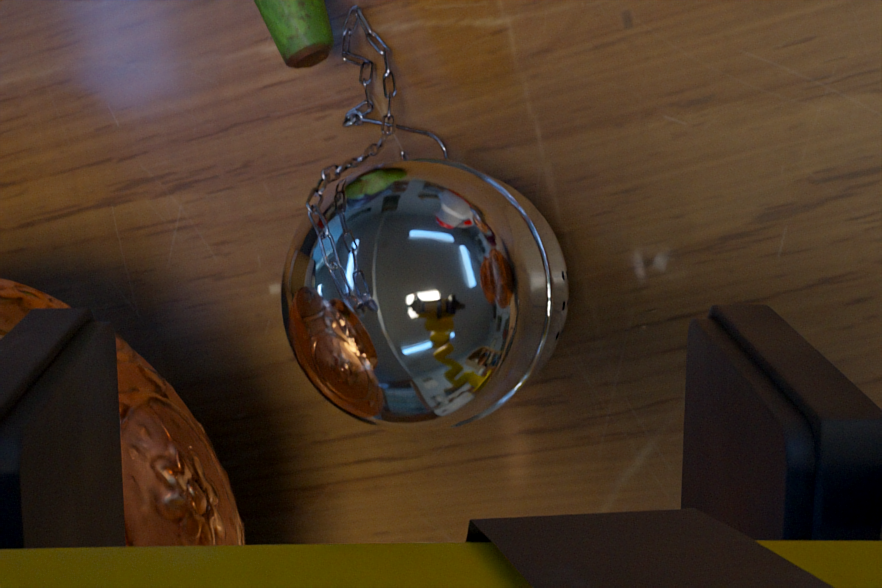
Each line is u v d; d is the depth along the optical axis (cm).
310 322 26.9
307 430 33.7
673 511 7.5
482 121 31.4
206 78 34.1
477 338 26.0
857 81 28.2
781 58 28.8
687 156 29.6
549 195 30.9
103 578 6.5
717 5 29.2
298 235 27.5
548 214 30.9
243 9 33.6
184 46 34.3
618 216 30.3
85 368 12.8
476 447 32.0
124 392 26.7
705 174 29.5
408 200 26.3
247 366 34.2
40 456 11.1
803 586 5.8
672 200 29.8
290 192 33.4
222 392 34.5
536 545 6.7
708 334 13.5
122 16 35.0
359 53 32.5
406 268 25.9
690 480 14.2
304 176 33.3
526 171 31.1
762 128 29.0
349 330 26.3
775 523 11.0
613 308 30.5
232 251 34.2
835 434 10.5
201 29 34.1
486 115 31.4
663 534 6.9
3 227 36.8
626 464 30.6
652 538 6.8
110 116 35.3
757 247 29.2
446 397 26.5
